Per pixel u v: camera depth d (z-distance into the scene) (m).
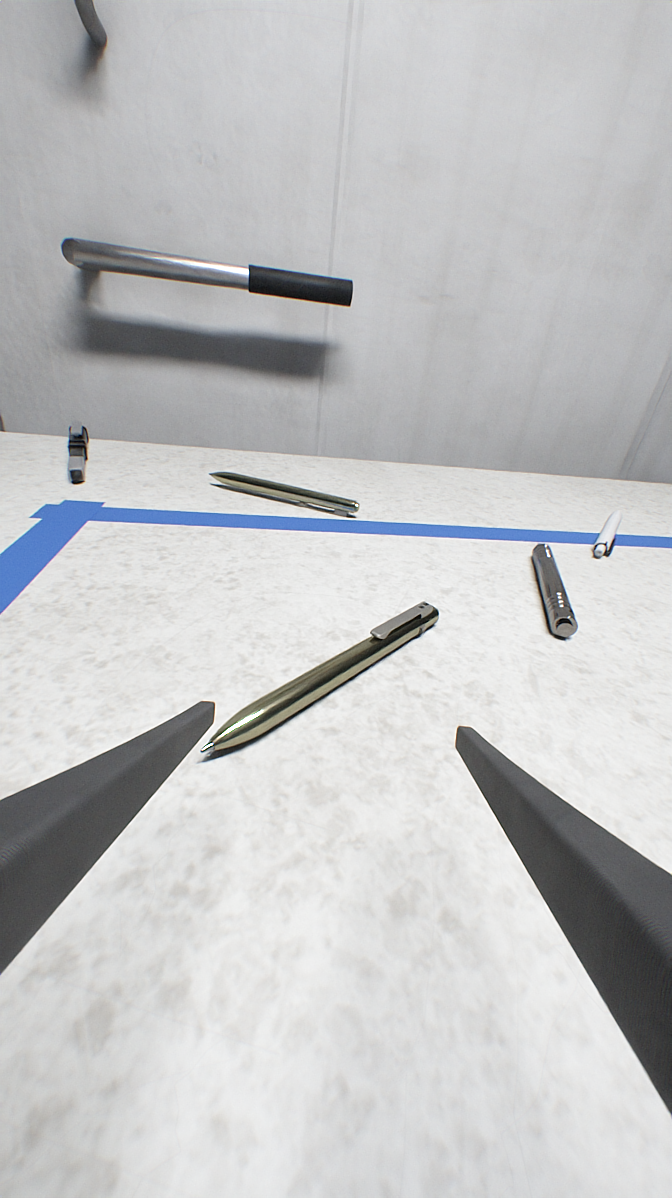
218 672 0.180
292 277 0.509
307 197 0.523
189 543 0.281
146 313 0.556
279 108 0.482
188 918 0.105
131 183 0.494
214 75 0.462
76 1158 0.074
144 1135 0.077
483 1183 0.076
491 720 0.174
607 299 0.630
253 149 0.495
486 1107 0.084
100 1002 0.091
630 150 0.547
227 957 0.100
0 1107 0.078
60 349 0.561
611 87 0.515
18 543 0.255
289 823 0.128
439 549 0.318
